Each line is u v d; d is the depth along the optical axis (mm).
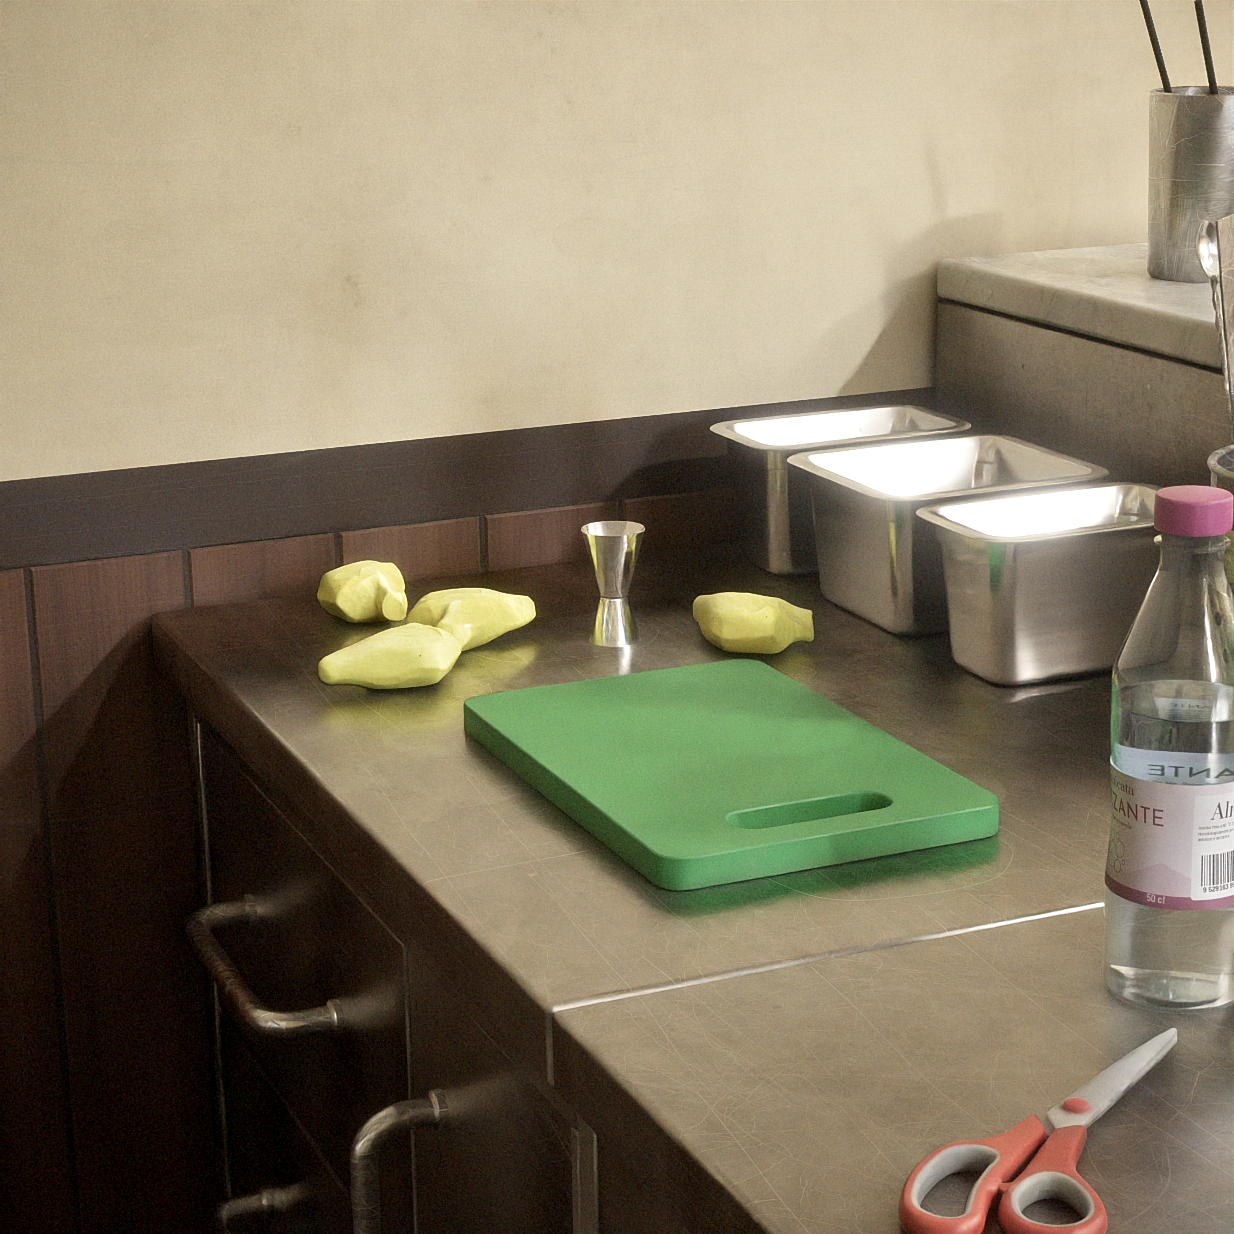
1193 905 1130
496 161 1854
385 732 1552
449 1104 1396
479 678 1655
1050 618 1603
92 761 1843
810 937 1239
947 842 1352
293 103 1788
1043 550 1583
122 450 1798
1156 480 1773
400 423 1873
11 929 1849
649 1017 1155
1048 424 1889
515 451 1913
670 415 1955
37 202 1736
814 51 1931
